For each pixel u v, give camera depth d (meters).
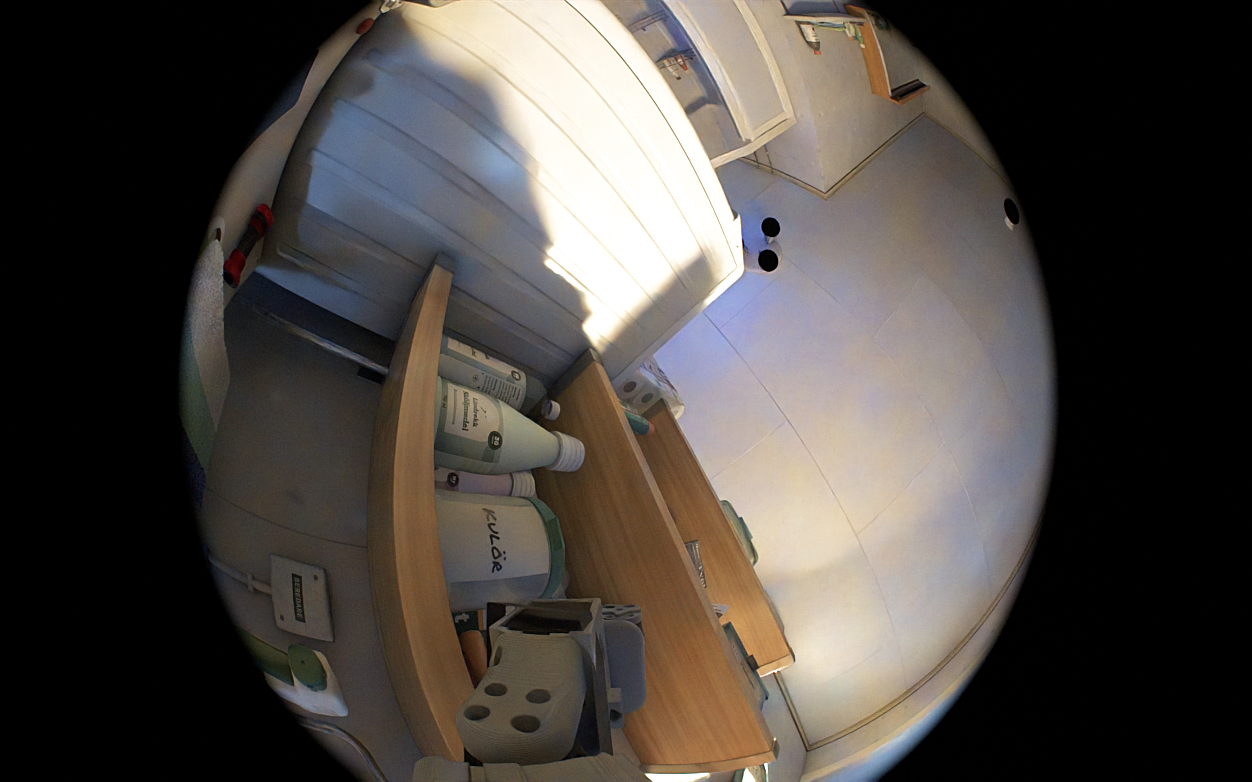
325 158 0.107
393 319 0.330
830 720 0.395
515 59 0.152
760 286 1.330
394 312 0.325
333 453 0.232
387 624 0.109
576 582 0.415
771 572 0.933
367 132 0.127
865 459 0.822
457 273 0.338
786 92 0.688
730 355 1.347
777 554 0.946
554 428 0.552
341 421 0.264
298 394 0.205
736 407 1.259
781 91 0.686
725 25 0.407
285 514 0.125
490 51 0.131
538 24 0.119
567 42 0.153
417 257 0.289
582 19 0.127
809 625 0.734
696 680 0.250
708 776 0.206
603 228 0.384
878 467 0.773
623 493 0.415
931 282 0.672
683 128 0.288
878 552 0.662
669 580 0.329
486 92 0.174
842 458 0.892
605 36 0.155
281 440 0.156
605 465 0.450
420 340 0.201
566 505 0.476
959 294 0.532
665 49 0.908
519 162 0.265
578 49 0.164
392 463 0.133
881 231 0.891
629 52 0.180
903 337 0.785
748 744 0.155
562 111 0.230
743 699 0.202
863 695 0.367
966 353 0.507
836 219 1.090
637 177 0.336
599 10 0.118
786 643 0.405
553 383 0.600
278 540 0.099
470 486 0.329
